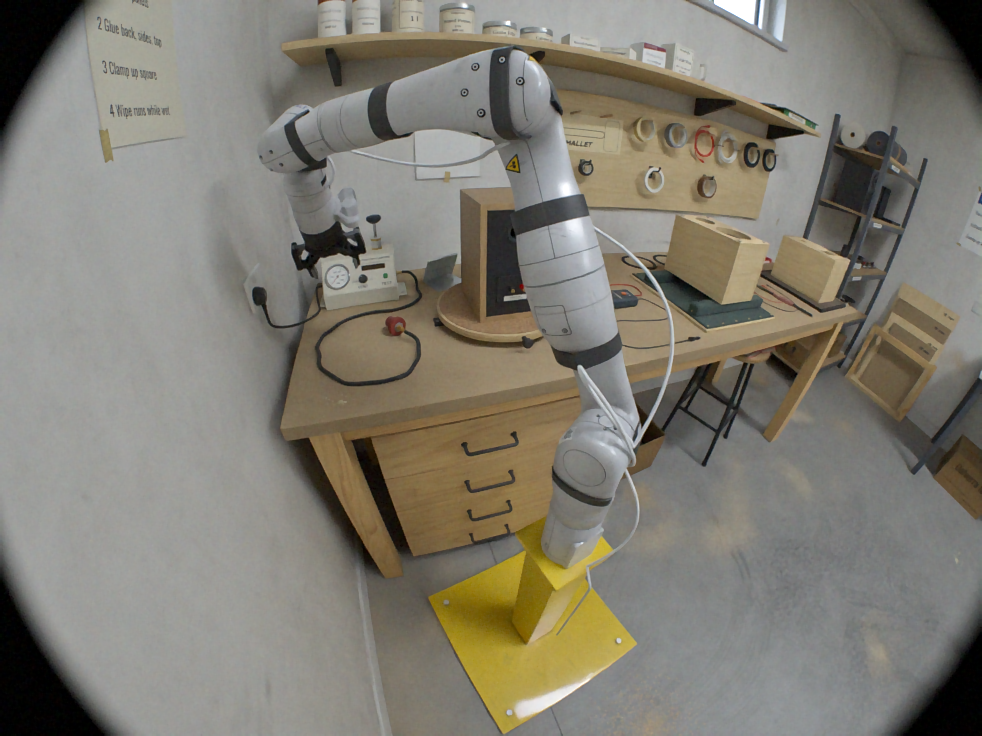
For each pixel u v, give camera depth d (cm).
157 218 32.1
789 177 151.1
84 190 18.9
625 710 76.9
